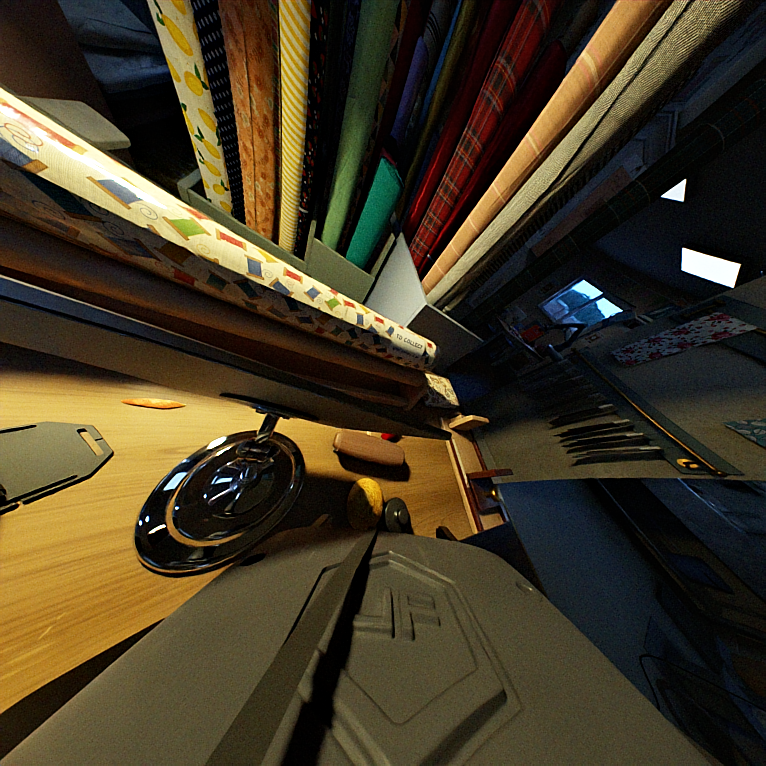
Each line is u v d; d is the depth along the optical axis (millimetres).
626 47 321
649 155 1490
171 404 263
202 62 497
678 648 2301
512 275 1991
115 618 193
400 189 633
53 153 181
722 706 1911
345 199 737
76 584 192
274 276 248
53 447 213
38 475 204
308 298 272
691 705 1933
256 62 522
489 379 3616
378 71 581
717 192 2316
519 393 1901
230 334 353
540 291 5348
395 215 877
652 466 1286
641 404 1341
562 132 361
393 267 769
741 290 1255
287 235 716
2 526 192
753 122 351
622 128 323
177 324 317
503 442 1925
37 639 181
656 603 2565
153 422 250
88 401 237
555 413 1652
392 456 376
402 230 824
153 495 220
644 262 3785
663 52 295
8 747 52
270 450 143
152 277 232
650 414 1311
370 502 311
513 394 1943
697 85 1361
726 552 2767
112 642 190
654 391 1332
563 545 2095
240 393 108
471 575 56
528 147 374
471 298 2200
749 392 1165
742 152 2027
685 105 1364
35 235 204
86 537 201
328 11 559
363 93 593
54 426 219
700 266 2986
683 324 1296
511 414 1918
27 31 592
